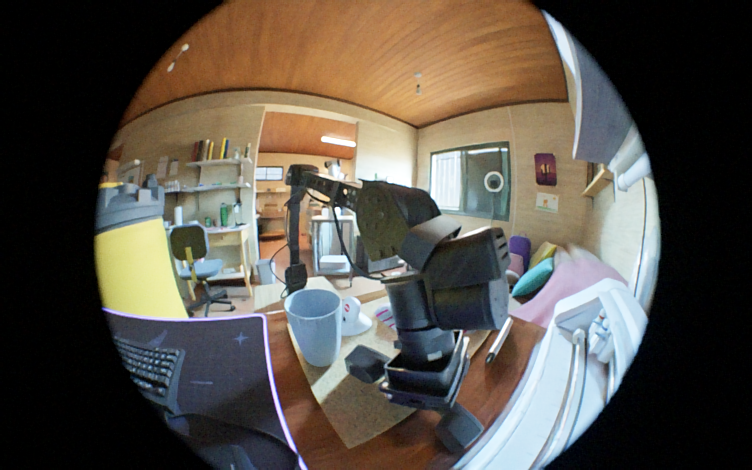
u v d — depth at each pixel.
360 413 0.134
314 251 1.897
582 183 0.852
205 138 1.152
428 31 0.656
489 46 0.599
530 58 0.456
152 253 0.344
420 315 0.131
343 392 0.165
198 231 0.838
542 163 1.268
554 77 0.463
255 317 0.287
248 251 1.778
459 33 0.578
